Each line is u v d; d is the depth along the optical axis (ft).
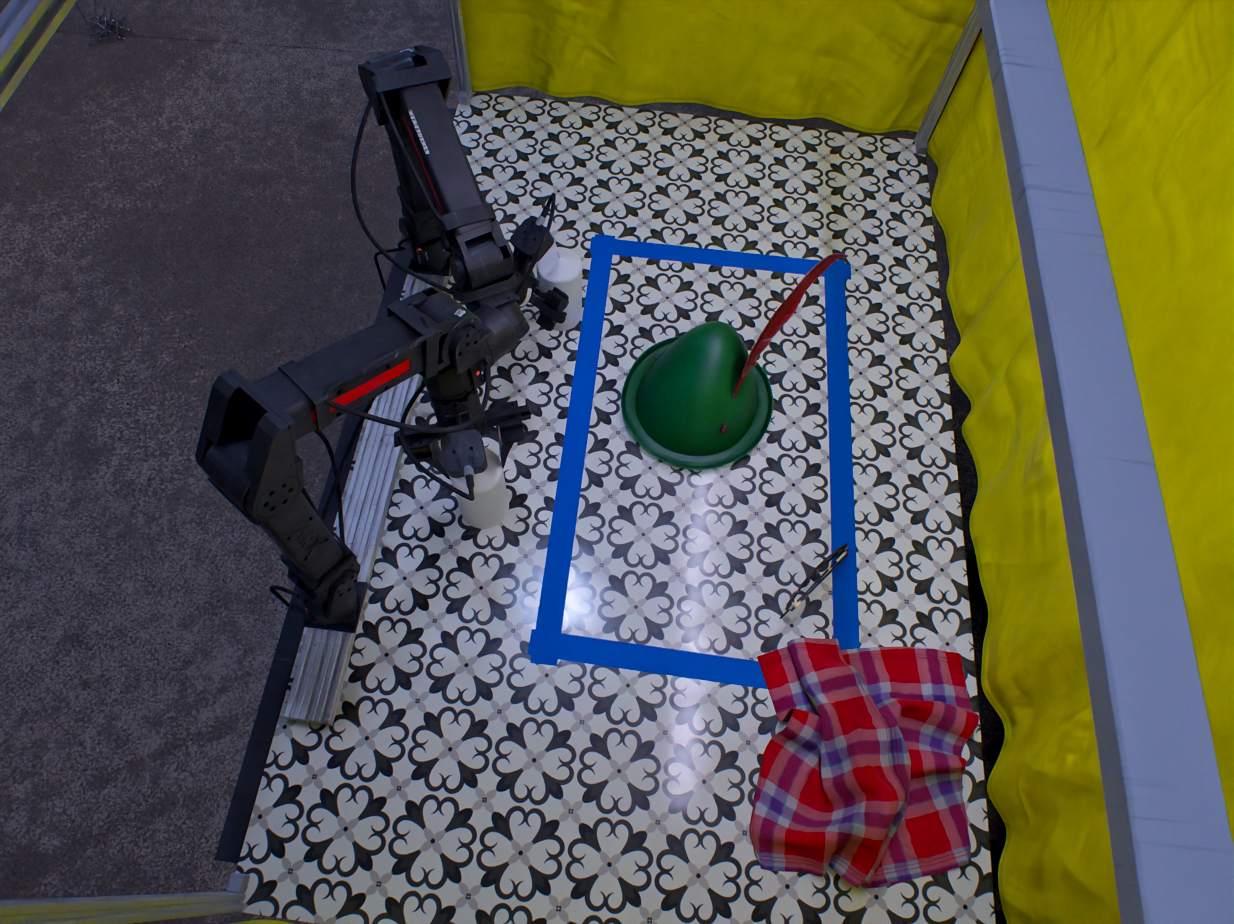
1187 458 2.490
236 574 6.079
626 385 4.189
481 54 4.989
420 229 4.029
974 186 4.408
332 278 7.394
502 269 3.398
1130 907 0.869
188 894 2.712
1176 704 0.947
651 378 4.042
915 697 3.513
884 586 3.757
